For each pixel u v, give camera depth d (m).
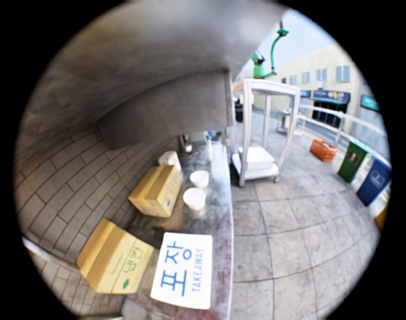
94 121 0.238
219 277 0.262
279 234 0.509
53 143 0.111
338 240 0.251
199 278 0.248
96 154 0.325
